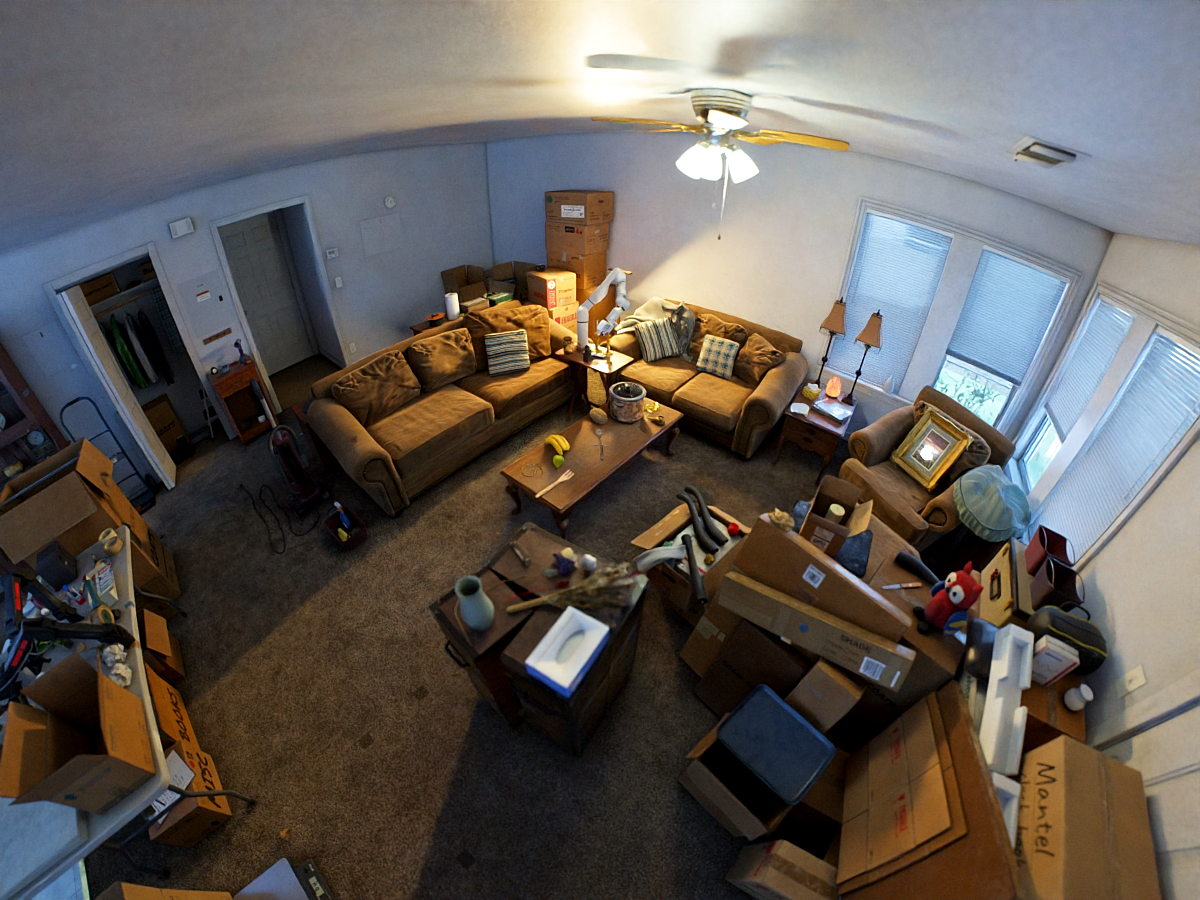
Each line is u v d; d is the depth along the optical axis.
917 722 1.168
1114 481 1.207
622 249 4.161
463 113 1.888
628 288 4.383
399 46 0.671
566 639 1.225
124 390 2.381
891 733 1.265
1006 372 2.431
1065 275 1.808
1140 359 1.161
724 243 3.467
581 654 1.175
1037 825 0.581
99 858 0.854
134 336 2.470
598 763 1.670
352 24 0.493
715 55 0.829
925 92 0.705
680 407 3.335
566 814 1.484
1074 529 1.428
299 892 1.024
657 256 3.961
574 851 1.360
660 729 1.795
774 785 1.219
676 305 3.705
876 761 1.222
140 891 0.621
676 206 3.543
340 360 4.608
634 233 3.972
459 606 1.369
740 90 1.217
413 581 2.410
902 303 2.776
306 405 2.991
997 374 2.485
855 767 1.311
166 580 1.981
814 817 1.313
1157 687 0.629
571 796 1.551
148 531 2.072
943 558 2.544
